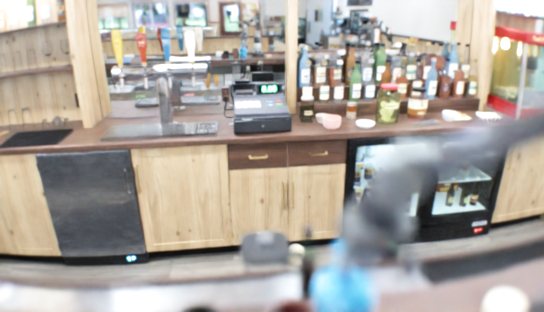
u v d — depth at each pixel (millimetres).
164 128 2432
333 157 2371
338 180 2435
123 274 2416
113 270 2454
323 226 2561
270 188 2412
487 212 2641
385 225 463
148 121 2620
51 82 2572
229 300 793
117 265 2505
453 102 2699
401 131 2334
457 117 2584
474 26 2702
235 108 2345
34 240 2375
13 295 768
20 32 2414
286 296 802
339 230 522
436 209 2729
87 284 823
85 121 2474
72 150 2160
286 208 2472
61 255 2510
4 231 2323
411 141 428
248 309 732
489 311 644
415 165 412
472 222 2659
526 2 2693
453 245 2643
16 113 2617
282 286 831
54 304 763
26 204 2276
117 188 2273
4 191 2228
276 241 976
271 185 2405
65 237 2359
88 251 2413
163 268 2474
